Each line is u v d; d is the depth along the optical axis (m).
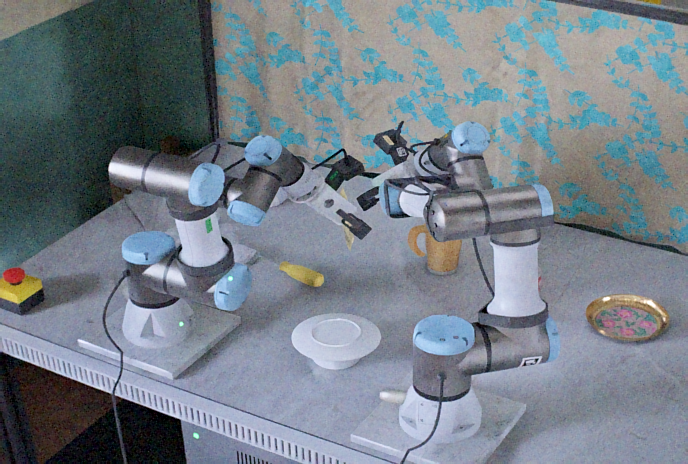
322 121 2.745
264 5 2.653
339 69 2.645
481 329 1.882
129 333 2.161
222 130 2.900
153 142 3.517
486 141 2.041
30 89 3.073
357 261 2.438
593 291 2.333
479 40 2.439
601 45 2.318
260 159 2.096
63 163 3.268
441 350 1.838
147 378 2.111
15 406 2.467
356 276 2.389
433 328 1.870
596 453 1.921
